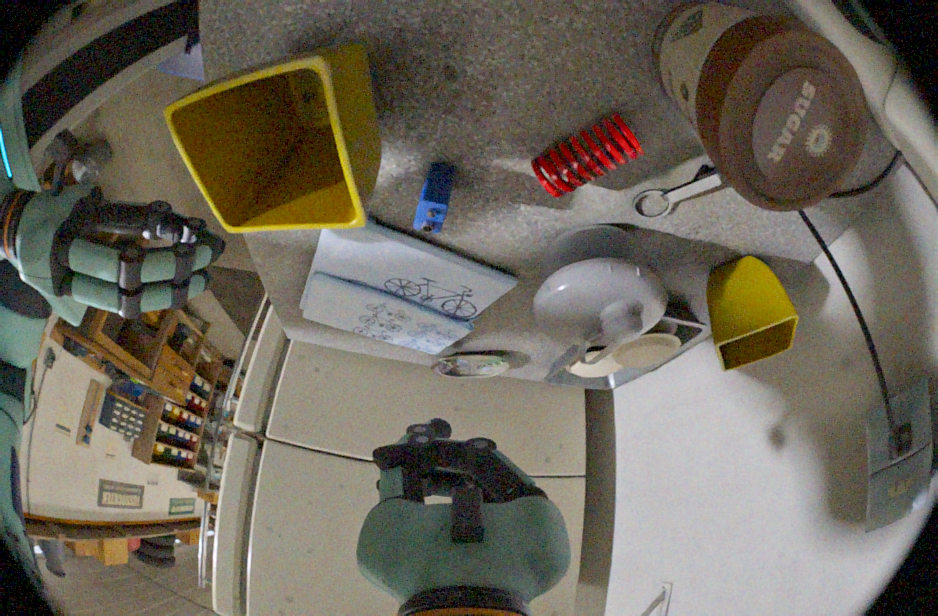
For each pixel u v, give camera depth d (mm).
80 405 1290
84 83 207
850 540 81
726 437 334
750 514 242
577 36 126
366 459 474
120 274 140
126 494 1664
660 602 285
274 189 168
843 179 72
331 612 318
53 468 804
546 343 441
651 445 482
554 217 251
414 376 559
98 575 981
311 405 492
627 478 511
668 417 464
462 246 291
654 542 379
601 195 225
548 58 142
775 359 287
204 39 113
